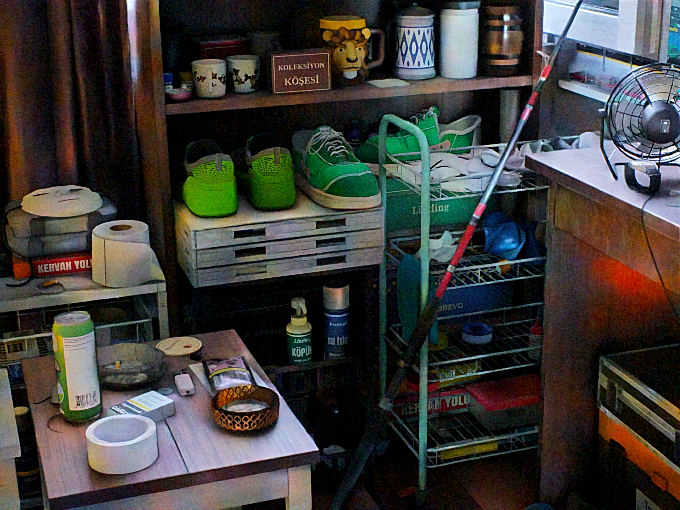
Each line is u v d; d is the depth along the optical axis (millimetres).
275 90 2182
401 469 2451
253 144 2195
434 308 2123
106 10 2257
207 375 1908
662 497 2065
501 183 2152
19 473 2133
